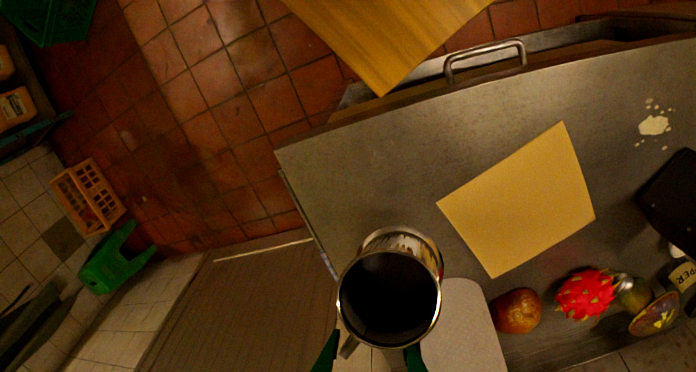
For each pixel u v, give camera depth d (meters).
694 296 0.318
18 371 0.829
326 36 0.265
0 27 0.801
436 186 0.364
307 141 0.348
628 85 0.259
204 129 1.204
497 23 0.875
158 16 0.943
